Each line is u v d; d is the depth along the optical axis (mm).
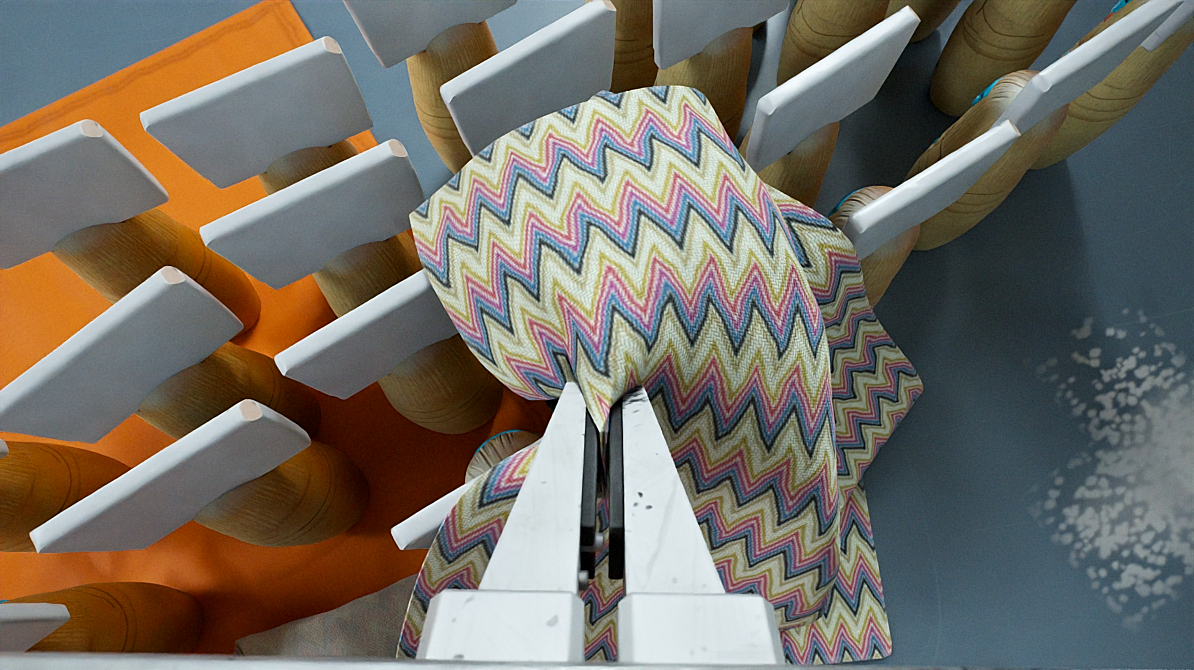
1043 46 230
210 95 154
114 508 131
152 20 281
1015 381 240
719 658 75
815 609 169
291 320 244
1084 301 248
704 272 122
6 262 171
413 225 148
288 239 156
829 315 163
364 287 181
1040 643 217
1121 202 258
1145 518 226
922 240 238
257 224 147
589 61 173
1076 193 259
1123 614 219
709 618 79
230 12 282
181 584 222
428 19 184
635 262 119
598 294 117
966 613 219
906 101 270
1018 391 239
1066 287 249
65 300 248
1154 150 264
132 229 180
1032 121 177
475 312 134
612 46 174
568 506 96
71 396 145
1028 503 229
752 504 145
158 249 189
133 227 181
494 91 162
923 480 231
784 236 132
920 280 250
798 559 154
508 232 129
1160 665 215
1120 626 218
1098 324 245
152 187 173
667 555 89
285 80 158
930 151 215
